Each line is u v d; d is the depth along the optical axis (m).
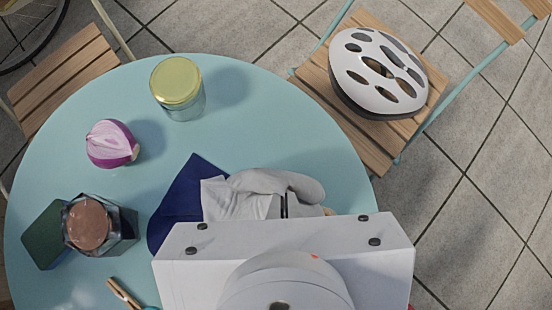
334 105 0.822
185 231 0.188
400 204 1.247
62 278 0.452
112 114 0.508
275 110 0.527
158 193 0.489
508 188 1.293
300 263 0.144
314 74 0.834
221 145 0.510
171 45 1.315
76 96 0.511
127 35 1.314
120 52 1.297
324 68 0.841
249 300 0.121
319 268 0.145
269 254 0.151
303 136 0.521
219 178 0.493
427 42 1.404
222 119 0.518
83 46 0.817
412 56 0.737
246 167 0.505
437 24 1.431
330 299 0.124
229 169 0.503
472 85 1.379
